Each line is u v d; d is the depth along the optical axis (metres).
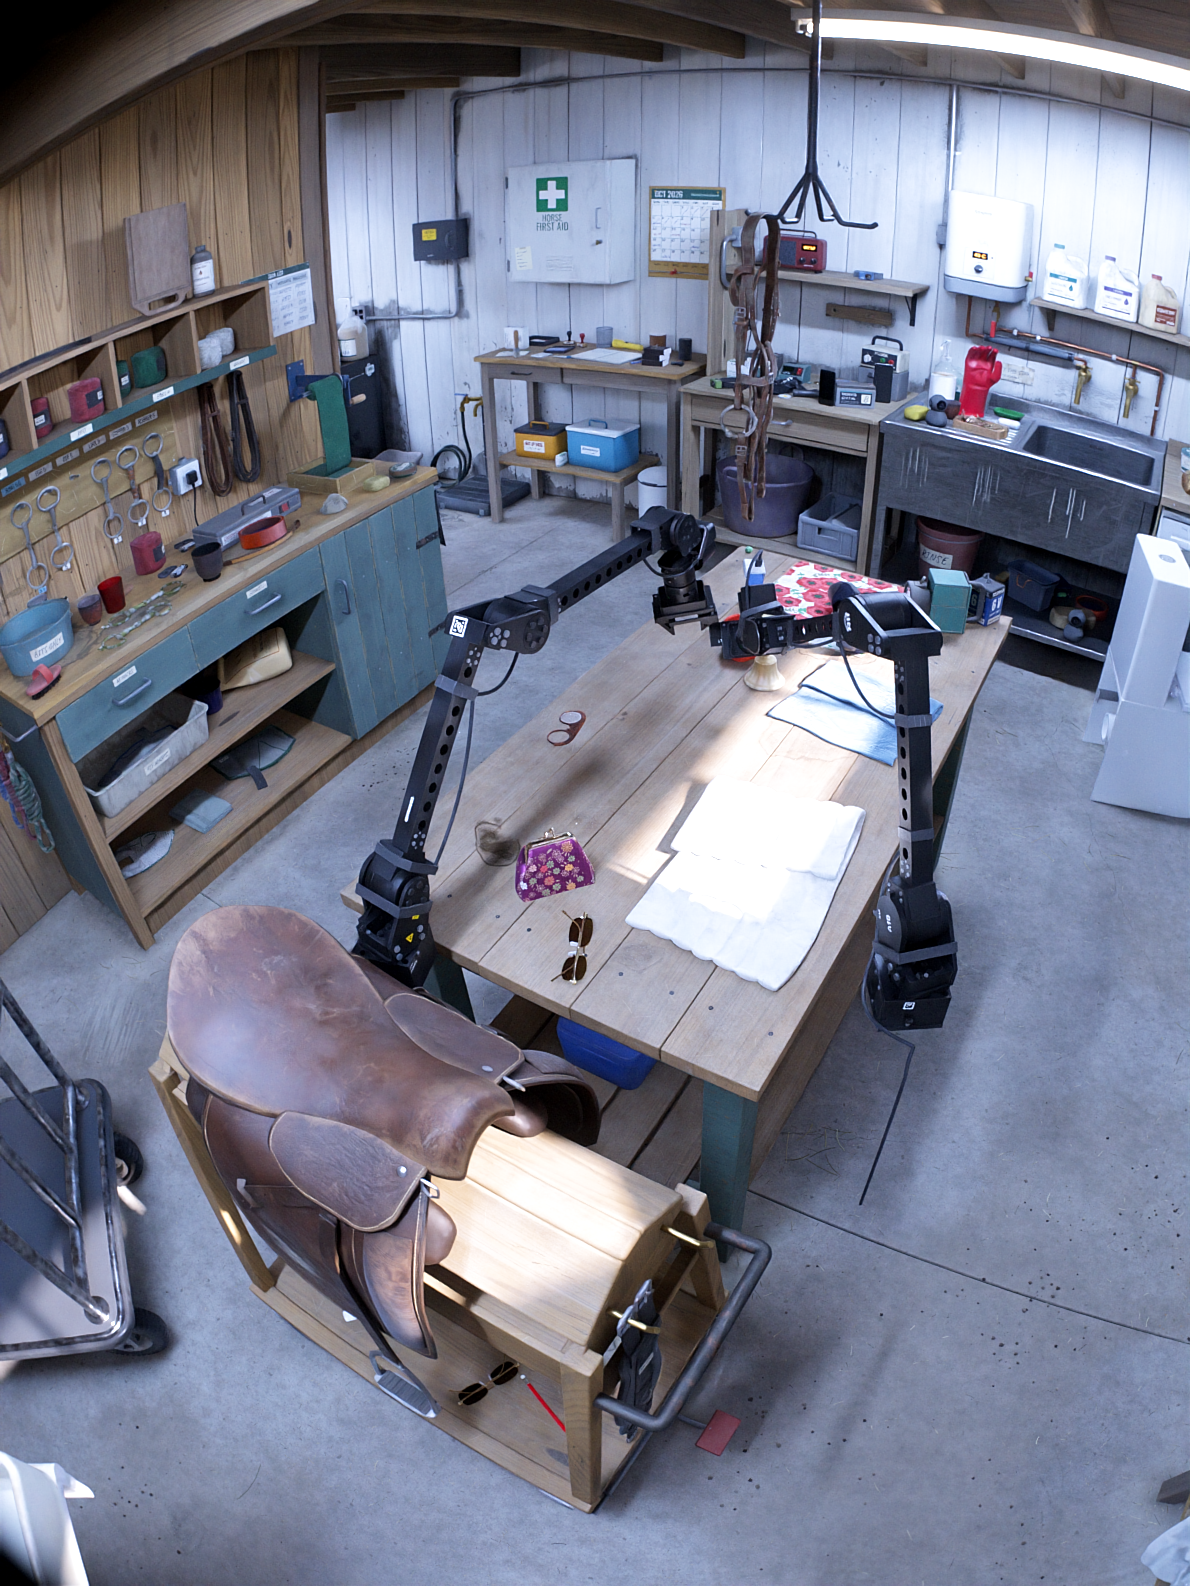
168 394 2.044
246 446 2.628
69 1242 1.369
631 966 1.366
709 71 3.026
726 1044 1.262
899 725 1.155
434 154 3.822
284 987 1.064
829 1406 1.523
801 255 3.277
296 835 2.755
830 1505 1.353
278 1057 1.000
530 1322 0.963
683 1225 1.117
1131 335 3.029
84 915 2.441
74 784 1.978
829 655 2.045
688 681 1.950
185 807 2.622
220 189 2.037
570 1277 0.920
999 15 2.040
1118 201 2.697
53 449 1.776
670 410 3.778
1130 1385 1.490
